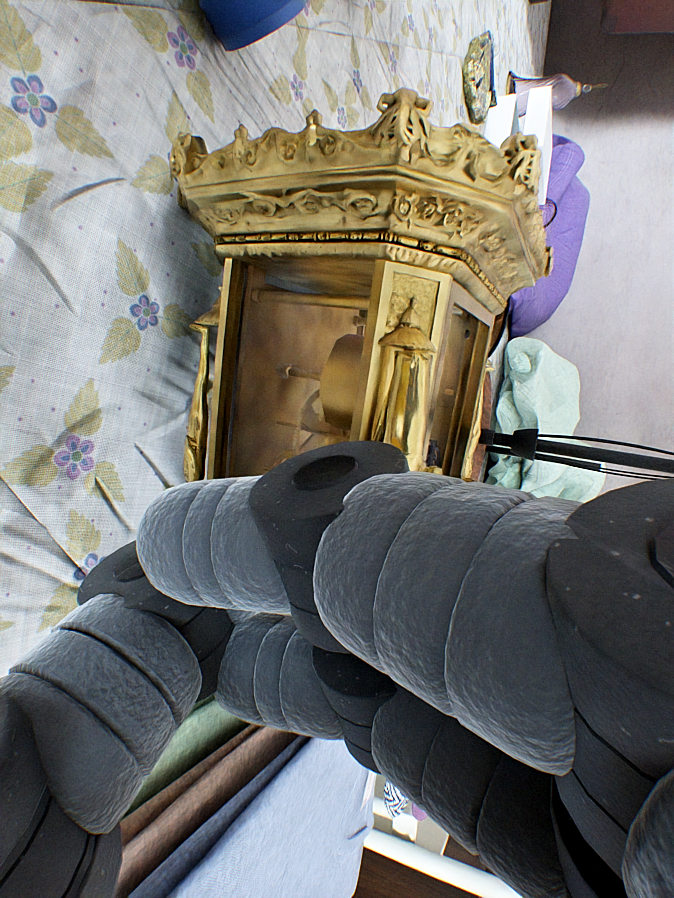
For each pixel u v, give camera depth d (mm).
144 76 107
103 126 101
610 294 761
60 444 109
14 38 80
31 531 105
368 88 213
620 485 724
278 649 70
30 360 98
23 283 93
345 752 187
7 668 103
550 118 437
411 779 50
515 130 475
